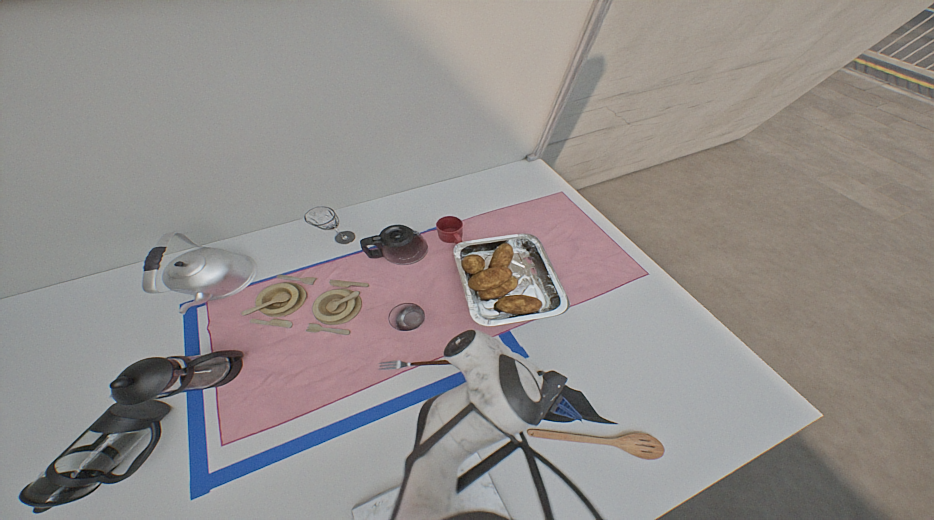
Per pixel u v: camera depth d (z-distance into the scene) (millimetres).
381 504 532
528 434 599
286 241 871
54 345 699
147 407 595
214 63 448
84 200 585
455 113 734
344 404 635
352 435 603
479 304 763
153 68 426
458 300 769
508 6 530
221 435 601
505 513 526
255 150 622
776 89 1776
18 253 649
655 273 819
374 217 924
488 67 639
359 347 701
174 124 511
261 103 532
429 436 330
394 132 719
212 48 429
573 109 1176
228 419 617
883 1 1290
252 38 435
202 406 630
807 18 1193
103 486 556
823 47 1488
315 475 567
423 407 381
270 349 697
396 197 972
